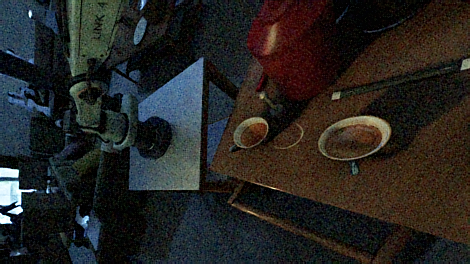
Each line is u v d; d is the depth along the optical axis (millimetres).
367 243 646
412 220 226
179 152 591
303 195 314
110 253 1677
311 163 306
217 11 1160
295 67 235
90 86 220
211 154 855
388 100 242
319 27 191
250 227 977
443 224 210
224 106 1112
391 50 241
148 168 735
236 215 1042
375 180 250
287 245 841
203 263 1226
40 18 3665
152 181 712
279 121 345
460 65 200
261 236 932
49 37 2502
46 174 3072
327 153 271
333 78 276
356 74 266
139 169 792
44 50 2531
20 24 3540
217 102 1152
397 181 236
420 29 223
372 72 253
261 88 363
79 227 2824
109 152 1279
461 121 202
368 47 257
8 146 4233
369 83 256
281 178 341
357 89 261
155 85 1695
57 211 1621
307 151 310
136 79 1981
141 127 581
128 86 2130
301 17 184
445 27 210
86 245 2923
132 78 2054
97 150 1629
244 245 1002
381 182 246
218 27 1152
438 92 213
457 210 203
